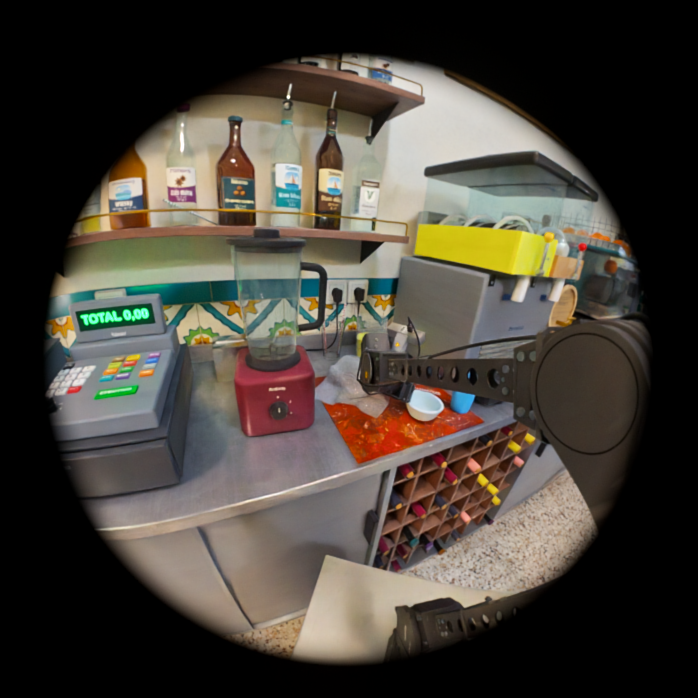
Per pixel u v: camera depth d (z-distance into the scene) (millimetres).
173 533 439
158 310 592
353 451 565
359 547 781
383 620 412
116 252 653
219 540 518
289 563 665
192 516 406
